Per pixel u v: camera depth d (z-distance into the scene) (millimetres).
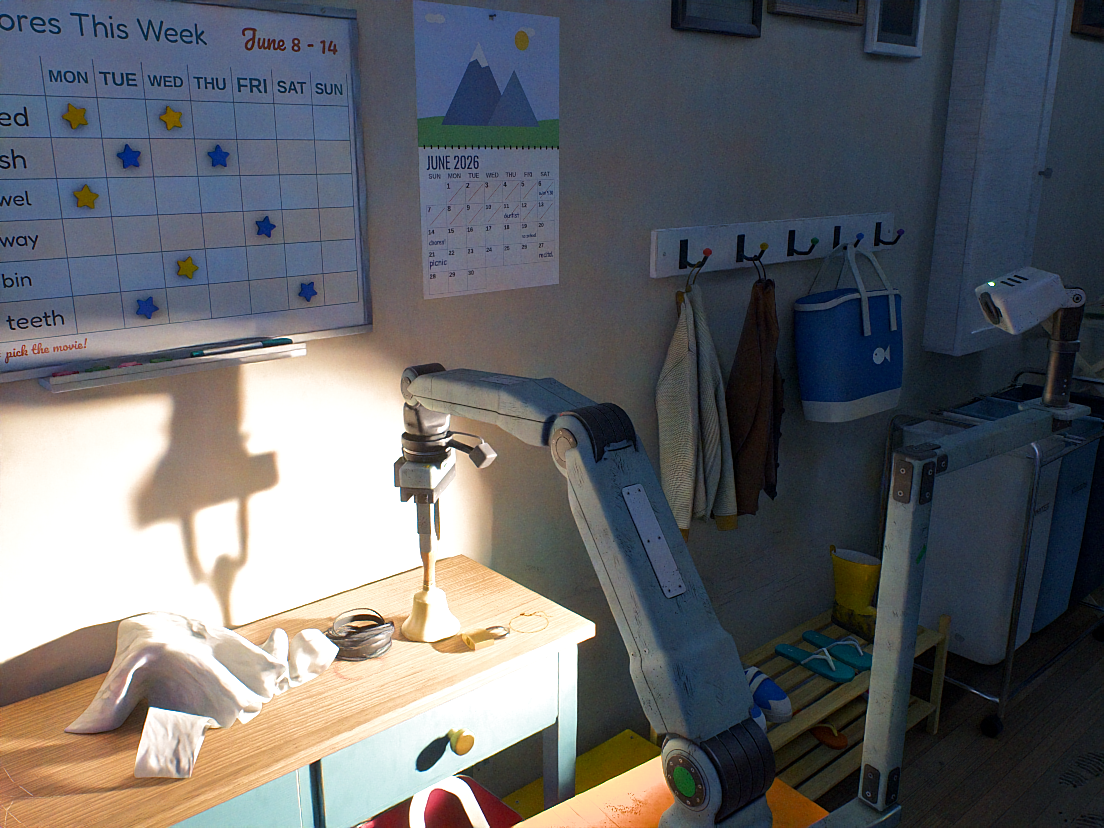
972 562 2390
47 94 1071
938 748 2372
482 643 1294
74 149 1100
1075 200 3054
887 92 2211
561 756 1411
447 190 1459
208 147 1201
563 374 1706
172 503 1274
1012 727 2459
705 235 1857
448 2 1397
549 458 1725
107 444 1203
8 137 1054
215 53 1183
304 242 1313
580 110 1607
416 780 1221
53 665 1214
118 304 1167
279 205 1278
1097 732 2438
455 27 1410
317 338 1352
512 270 1576
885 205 2305
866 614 2319
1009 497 2293
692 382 1797
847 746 2244
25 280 1094
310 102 1278
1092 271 3273
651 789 1227
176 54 1153
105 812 979
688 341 1800
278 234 1286
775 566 2308
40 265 1102
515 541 1711
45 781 1027
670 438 1854
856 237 2114
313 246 1323
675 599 933
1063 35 2756
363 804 1171
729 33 1786
